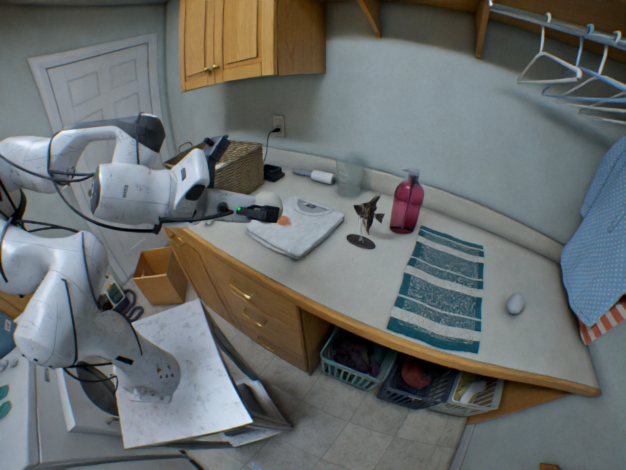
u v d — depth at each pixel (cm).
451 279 62.6
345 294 61.4
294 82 93.8
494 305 52.8
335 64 79.8
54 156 16.6
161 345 45.2
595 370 20.3
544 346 34.9
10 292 9.3
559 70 28.4
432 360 46.1
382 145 91.5
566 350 29.9
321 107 95.4
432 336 48.4
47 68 41.0
